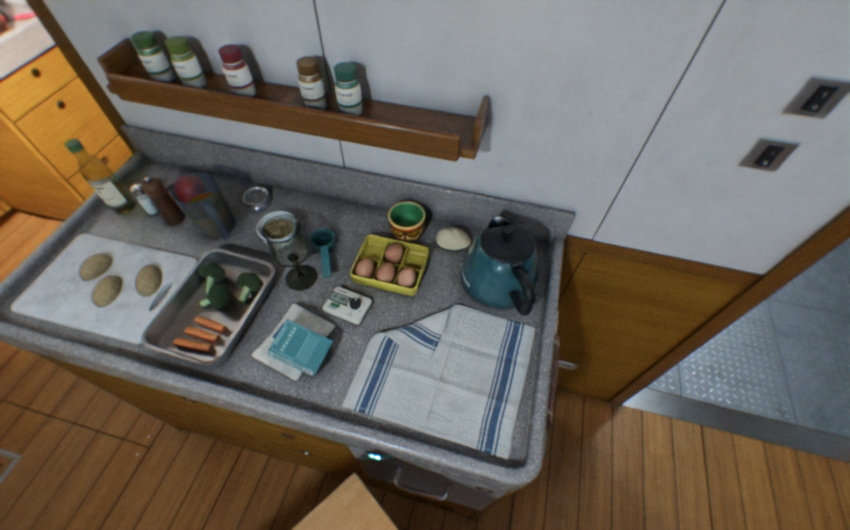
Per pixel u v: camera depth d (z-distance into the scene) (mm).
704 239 917
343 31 753
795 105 653
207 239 1033
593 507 1510
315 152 1018
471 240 1038
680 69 657
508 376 834
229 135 1050
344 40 766
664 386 1771
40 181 1921
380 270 929
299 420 755
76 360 857
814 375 1805
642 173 825
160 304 912
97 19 873
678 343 1263
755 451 1625
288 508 1500
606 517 1492
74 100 1845
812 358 1851
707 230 895
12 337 847
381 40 748
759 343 1891
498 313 919
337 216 1081
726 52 623
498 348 869
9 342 900
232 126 1021
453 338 882
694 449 1628
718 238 905
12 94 1616
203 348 846
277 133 1000
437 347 870
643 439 1648
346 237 1040
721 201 829
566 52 682
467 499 1004
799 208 796
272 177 1113
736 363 1833
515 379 830
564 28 654
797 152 713
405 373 836
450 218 1058
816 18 563
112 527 1461
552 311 888
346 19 734
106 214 1078
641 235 956
